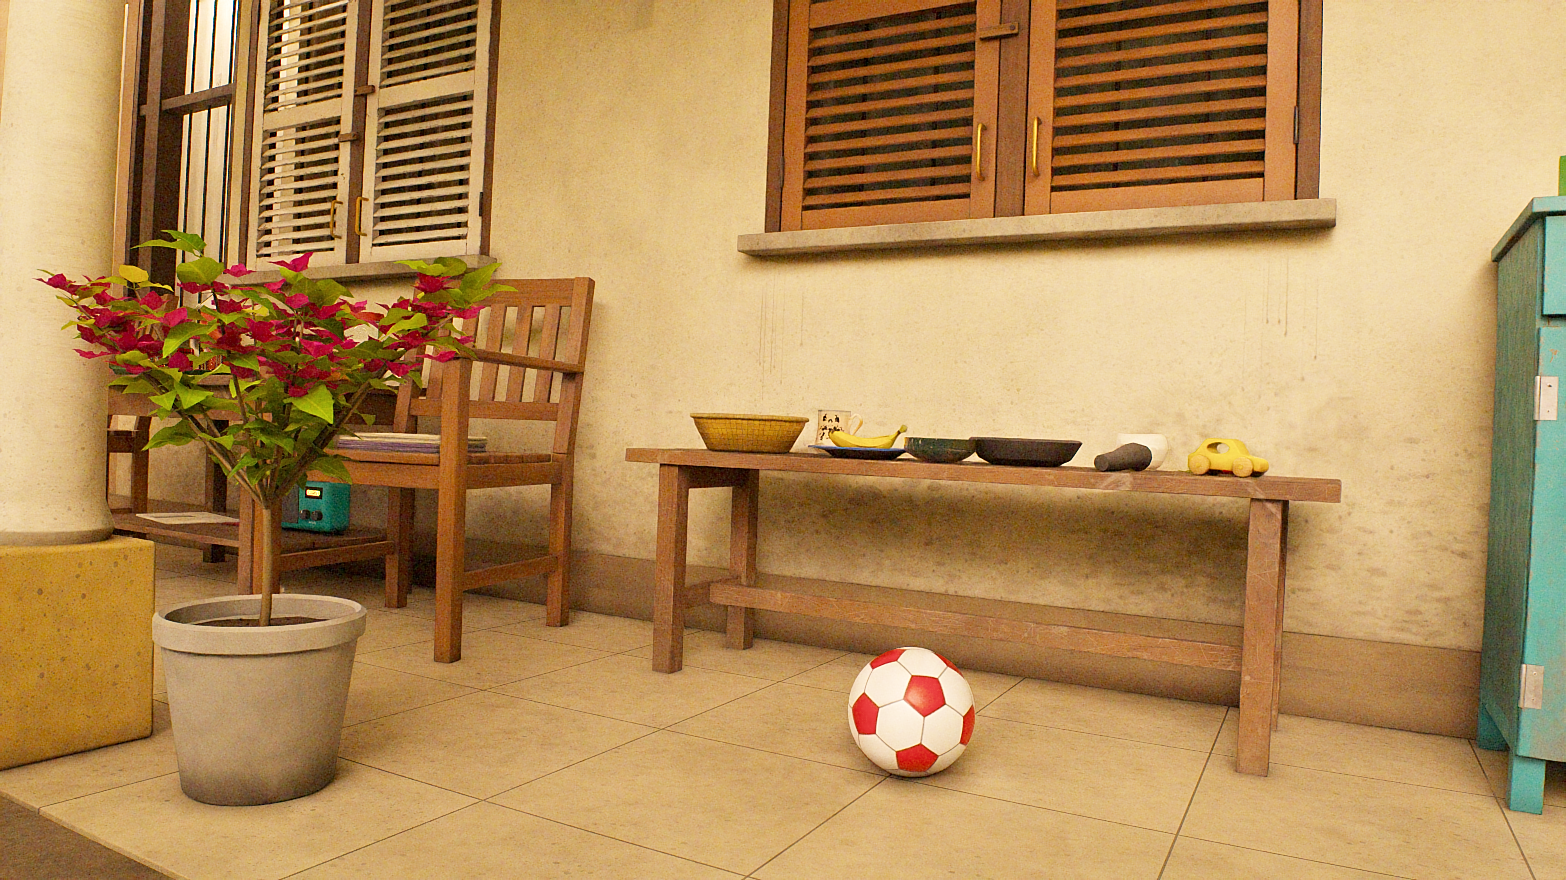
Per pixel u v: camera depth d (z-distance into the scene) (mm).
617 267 2652
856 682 1474
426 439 2180
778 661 2186
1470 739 1733
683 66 2561
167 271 3769
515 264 2824
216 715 1214
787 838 1225
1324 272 1863
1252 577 1522
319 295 1181
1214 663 1688
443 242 2969
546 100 2779
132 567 1446
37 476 1367
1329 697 1842
